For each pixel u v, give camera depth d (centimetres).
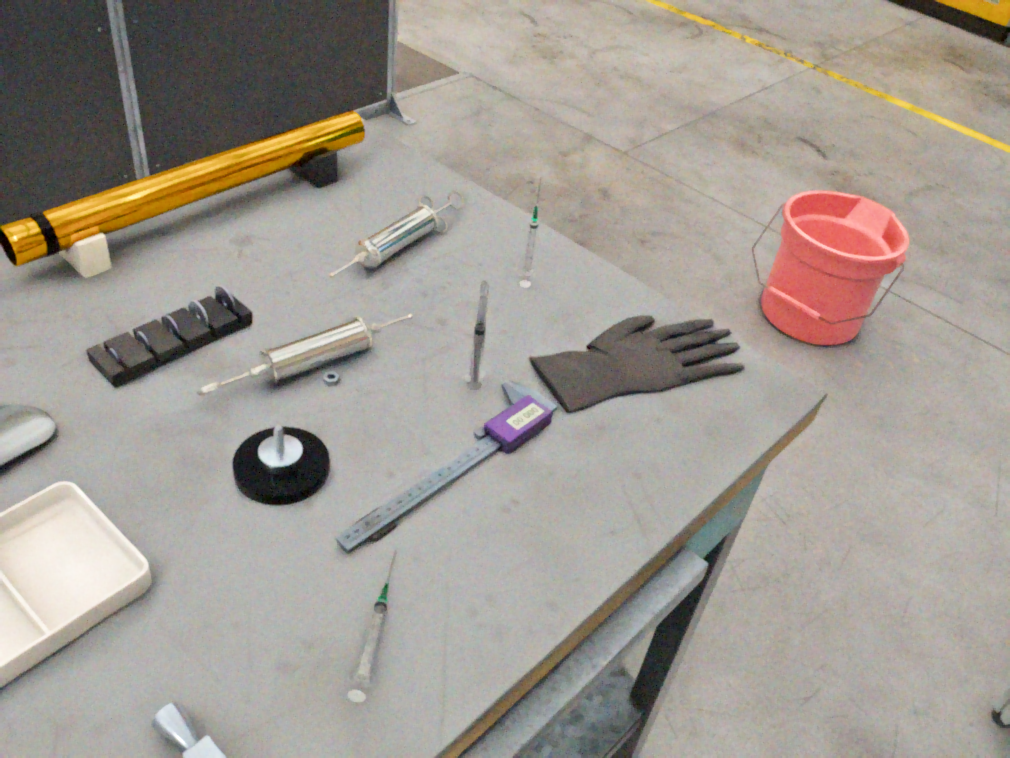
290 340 89.0
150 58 239.3
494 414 84.3
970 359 244.7
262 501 73.3
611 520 76.3
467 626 67.1
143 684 60.8
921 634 175.1
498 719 67.6
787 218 229.9
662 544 74.9
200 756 55.3
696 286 256.1
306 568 69.4
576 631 68.6
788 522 193.4
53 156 233.5
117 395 80.8
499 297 97.9
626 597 74.9
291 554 70.2
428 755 59.4
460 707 62.2
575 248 106.7
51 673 60.6
